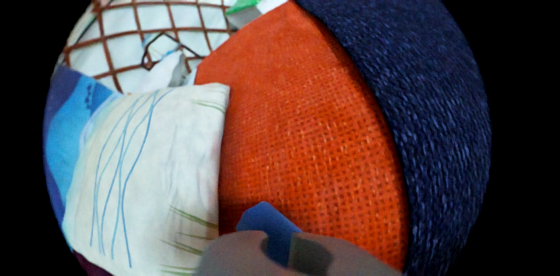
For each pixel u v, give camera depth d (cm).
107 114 22.8
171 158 19.6
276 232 14.6
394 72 14.7
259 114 28.3
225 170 28.3
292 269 7.9
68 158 30.2
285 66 29.3
